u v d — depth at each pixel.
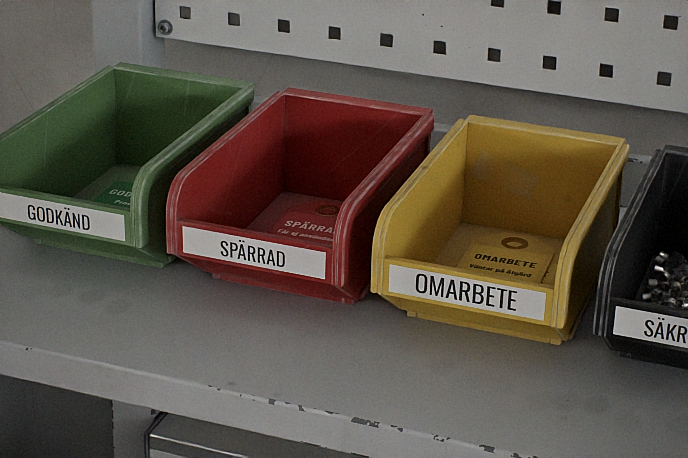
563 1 0.996
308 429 0.779
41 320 0.850
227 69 1.186
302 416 0.777
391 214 0.809
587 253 0.847
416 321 0.859
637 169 0.991
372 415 0.770
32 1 1.224
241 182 0.924
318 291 0.872
